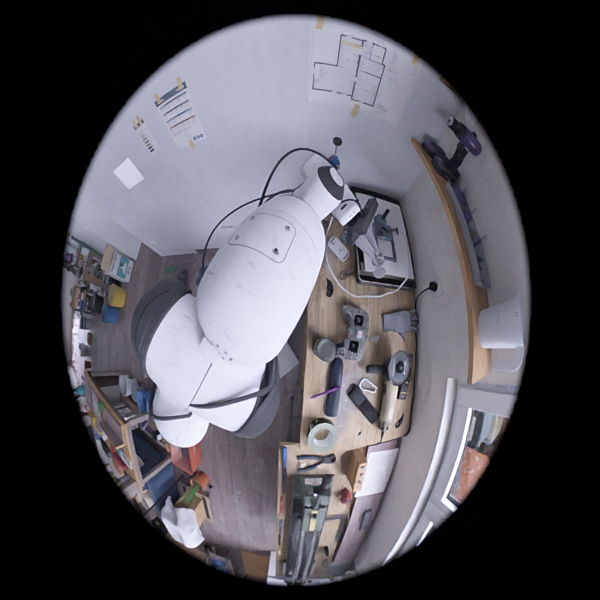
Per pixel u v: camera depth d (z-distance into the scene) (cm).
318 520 37.4
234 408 13.2
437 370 44.7
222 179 75.1
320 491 36.1
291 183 80.7
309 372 58.9
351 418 54.7
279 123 47.2
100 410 40.0
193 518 59.3
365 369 58.7
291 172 73.3
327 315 63.2
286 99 36.9
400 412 53.9
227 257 10.4
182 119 34.4
